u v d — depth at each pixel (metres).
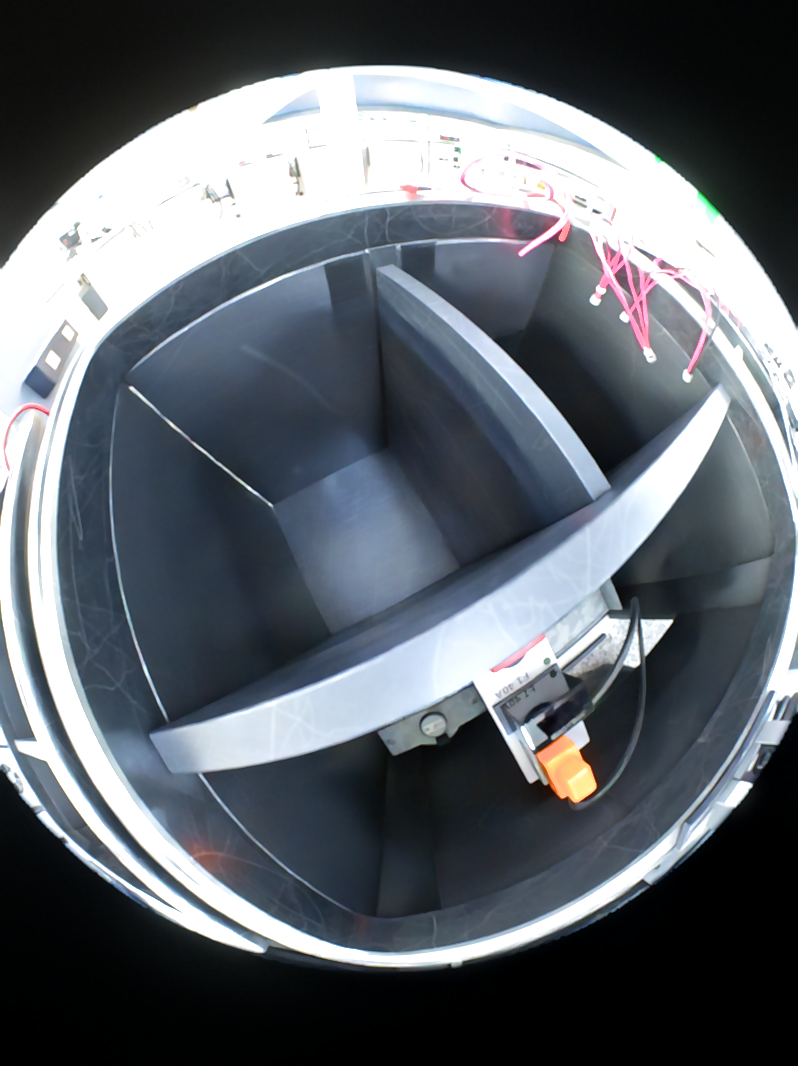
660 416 0.193
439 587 0.226
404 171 0.960
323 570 0.423
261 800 0.085
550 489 0.143
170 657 0.102
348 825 0.119
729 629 0.110
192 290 0.116
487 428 0.174
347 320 0.212
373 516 0.441
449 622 0.070
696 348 0.106
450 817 0.160
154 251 0.540
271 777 0.106
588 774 0.080
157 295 0.102
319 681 0.069
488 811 0.147
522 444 0.148
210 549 0.198
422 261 0.175
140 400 0.159
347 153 0.131
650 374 0.179
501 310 0.267
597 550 0.072
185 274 0.102
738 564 0.127
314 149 0.600
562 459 0.122
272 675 0.146
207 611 0.155
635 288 0.130
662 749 0.085
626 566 0.339
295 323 0.190
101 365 0.105
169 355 0.149
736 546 0.129
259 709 0.065
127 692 0.065
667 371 0.156
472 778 0.210
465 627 0.069
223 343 0.171
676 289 0.110
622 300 0.106
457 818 0.154
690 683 0.116
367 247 0.147
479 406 0.169
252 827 0.065
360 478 0.459
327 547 0.432
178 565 0.147
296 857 0.063
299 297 0.169
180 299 0.116
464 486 0.260
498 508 0.216
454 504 0.311
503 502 0.204
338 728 0.063
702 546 0.184
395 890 0.067
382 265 0.169
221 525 0.237
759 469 0.081
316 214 0.110
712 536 0.166
